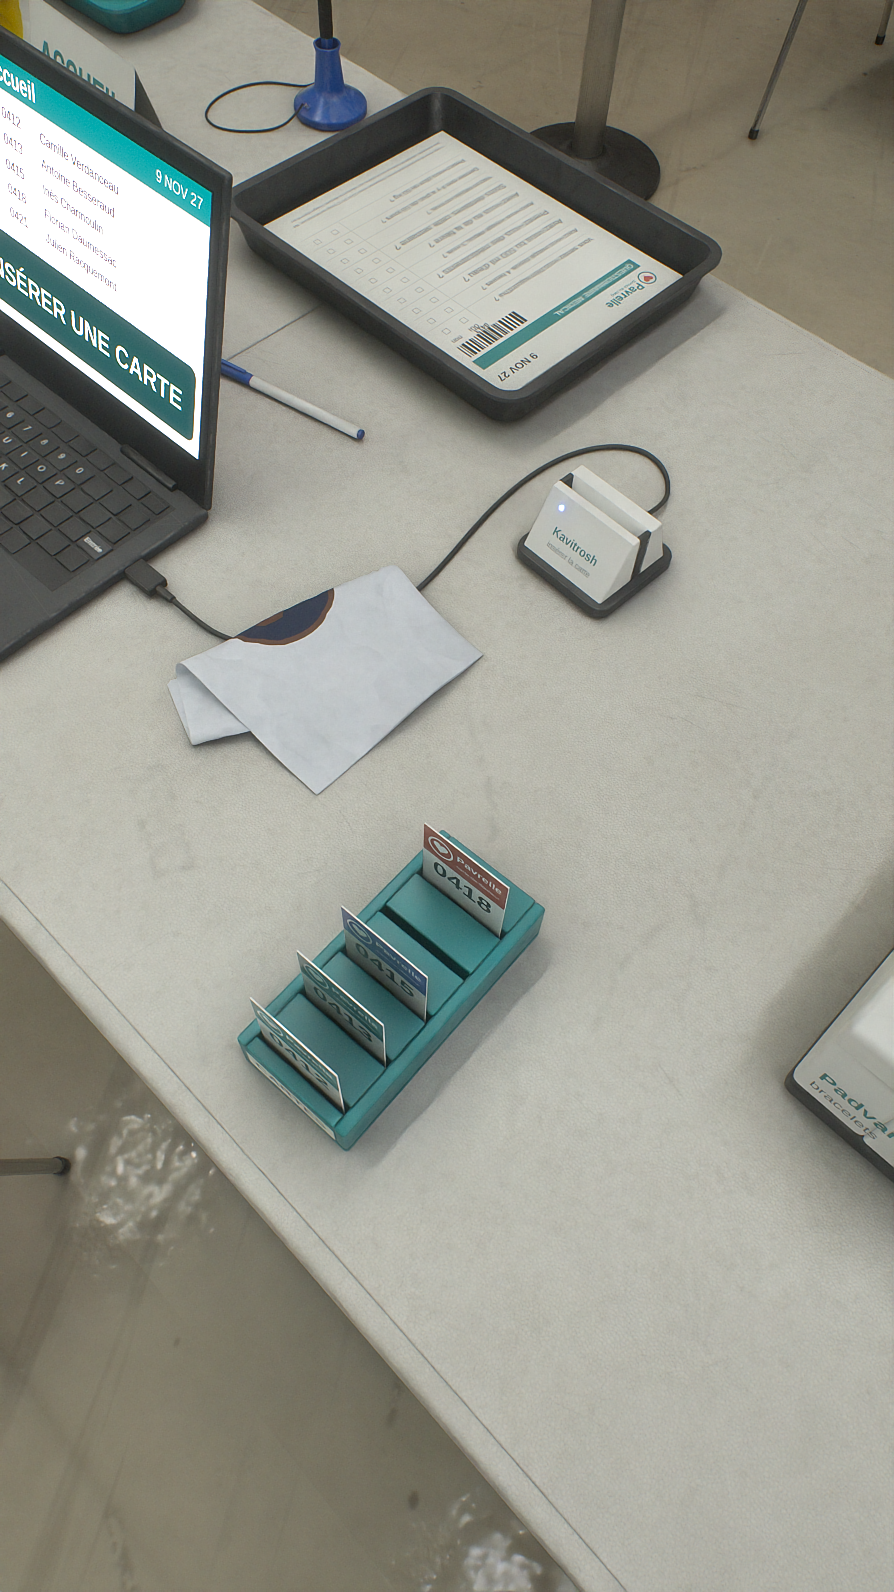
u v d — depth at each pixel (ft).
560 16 8.437
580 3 8.544
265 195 2.920
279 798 2.092
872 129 7.781
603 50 6.690
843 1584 1.503
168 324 2.192
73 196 2.198
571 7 8.509
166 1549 3.483
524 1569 3.487
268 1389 3.709
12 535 2.349
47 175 2.220
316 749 2.138
